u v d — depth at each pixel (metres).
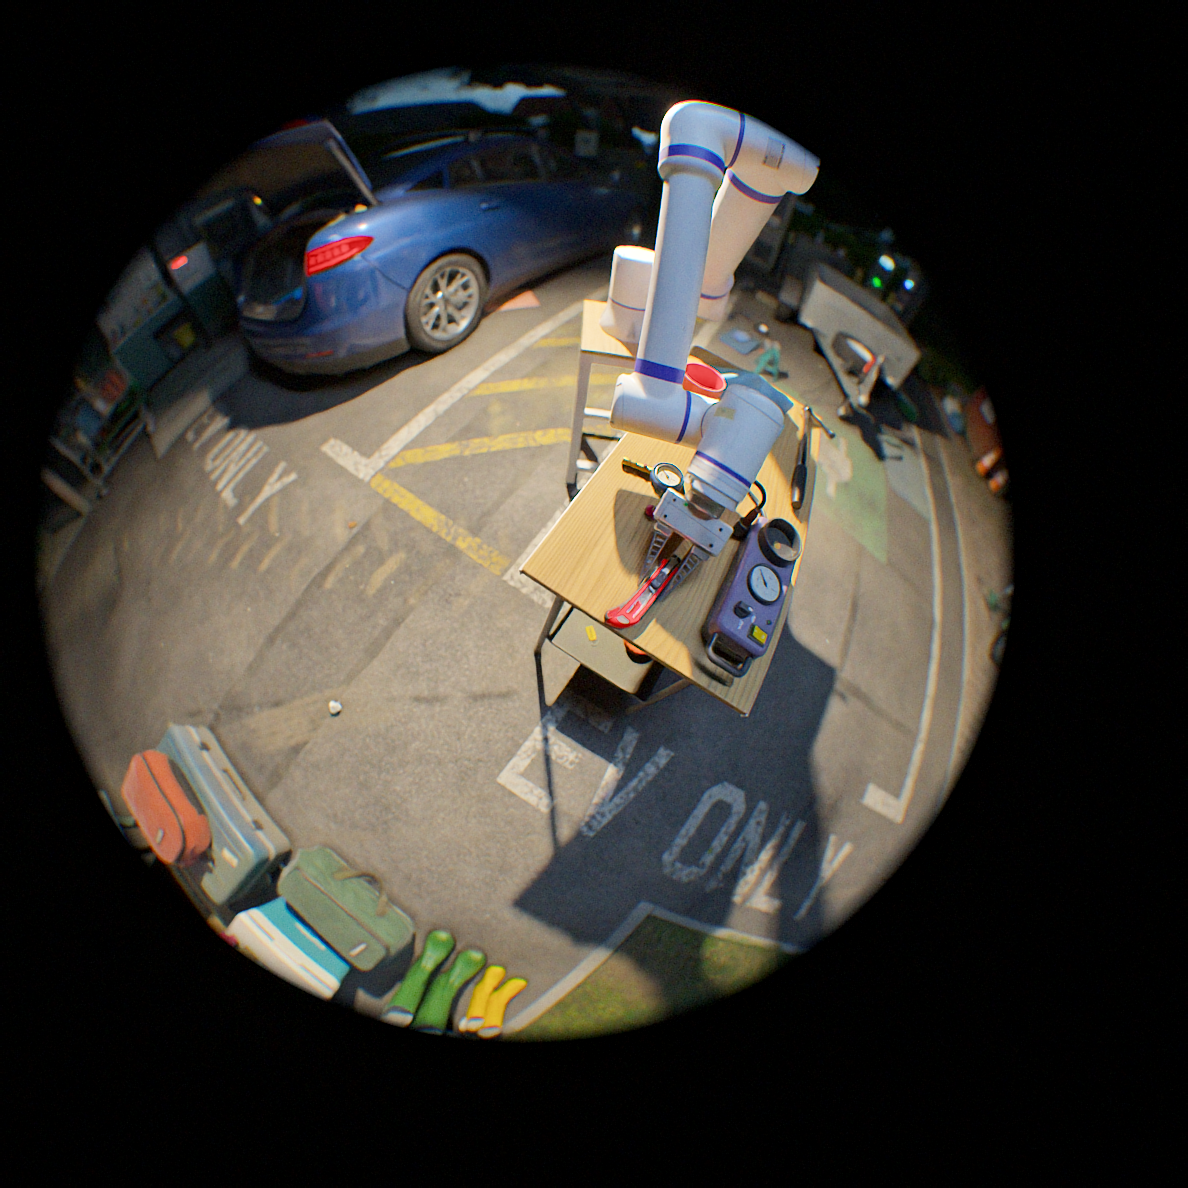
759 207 0.352
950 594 1.251
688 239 0.367
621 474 0.682
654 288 0.443
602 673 1.014
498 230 1.651
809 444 0.739
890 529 1.483
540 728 1.158
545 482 1.608
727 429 0.422
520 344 2.119
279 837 0.857
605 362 0.996
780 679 1.179
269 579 1.418
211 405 2.127
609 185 2.027
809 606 1.309
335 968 0.510
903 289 2.051
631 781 1.058
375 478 1.645
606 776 1.072
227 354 2.556
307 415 1.905
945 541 1.433
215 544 1.511
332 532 1.519
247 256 1.436
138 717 1.041
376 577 1.418
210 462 1.801
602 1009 0.561
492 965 0.698
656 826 0.972
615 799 1.031
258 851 0.704
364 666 1.255
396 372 2.032
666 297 0.435
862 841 0.757
